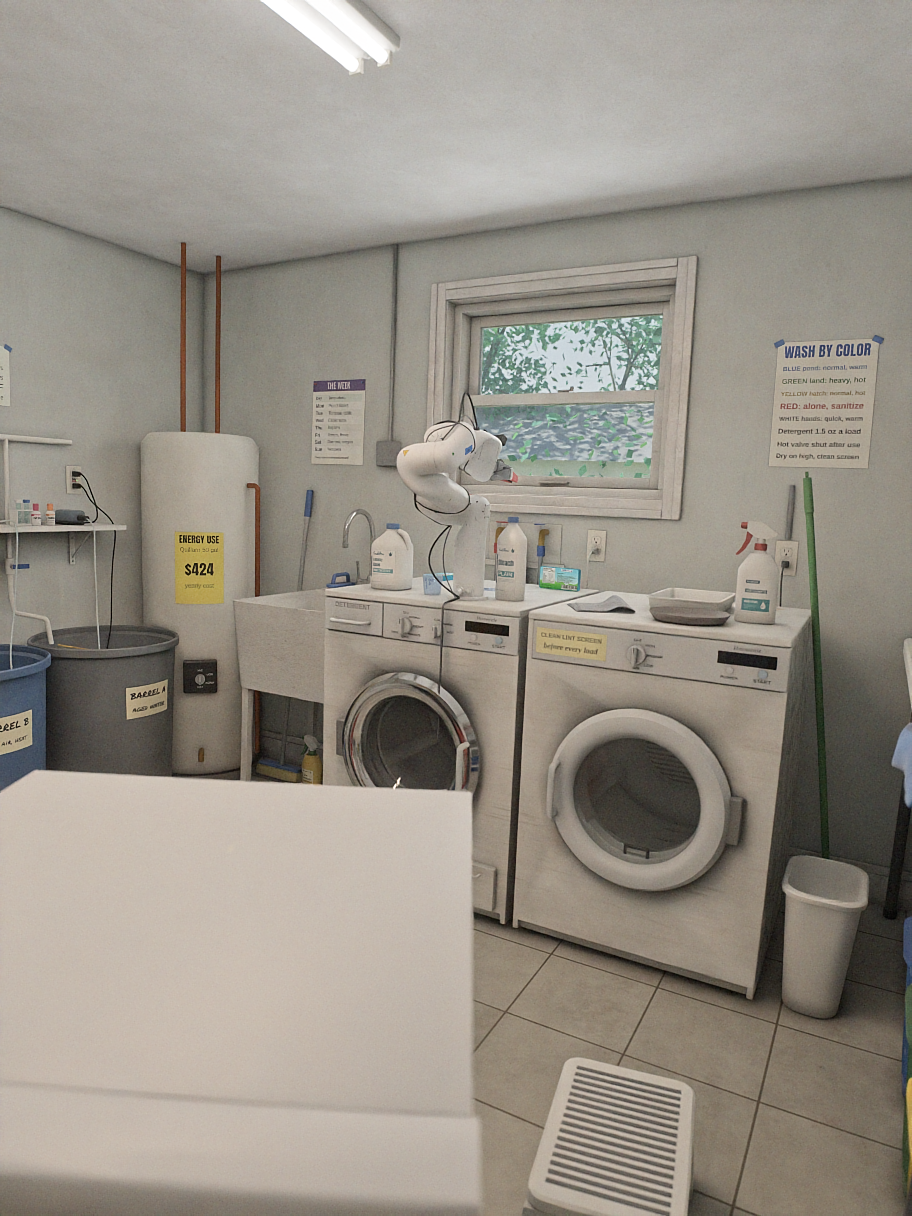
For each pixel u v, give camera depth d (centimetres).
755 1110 162.9
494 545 303.2
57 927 68.6
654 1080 140.4
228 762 343.7
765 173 233.4
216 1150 45.6
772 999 202.0
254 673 297.9
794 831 266.0
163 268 348.6
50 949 65.2
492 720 226.7
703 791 194.4
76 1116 47.5
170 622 328.8
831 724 256.8
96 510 317.6
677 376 268.0
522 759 223.3
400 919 72.8
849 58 169.5
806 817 263.6
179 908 72.9
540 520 299.5
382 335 324.8
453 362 316.9
